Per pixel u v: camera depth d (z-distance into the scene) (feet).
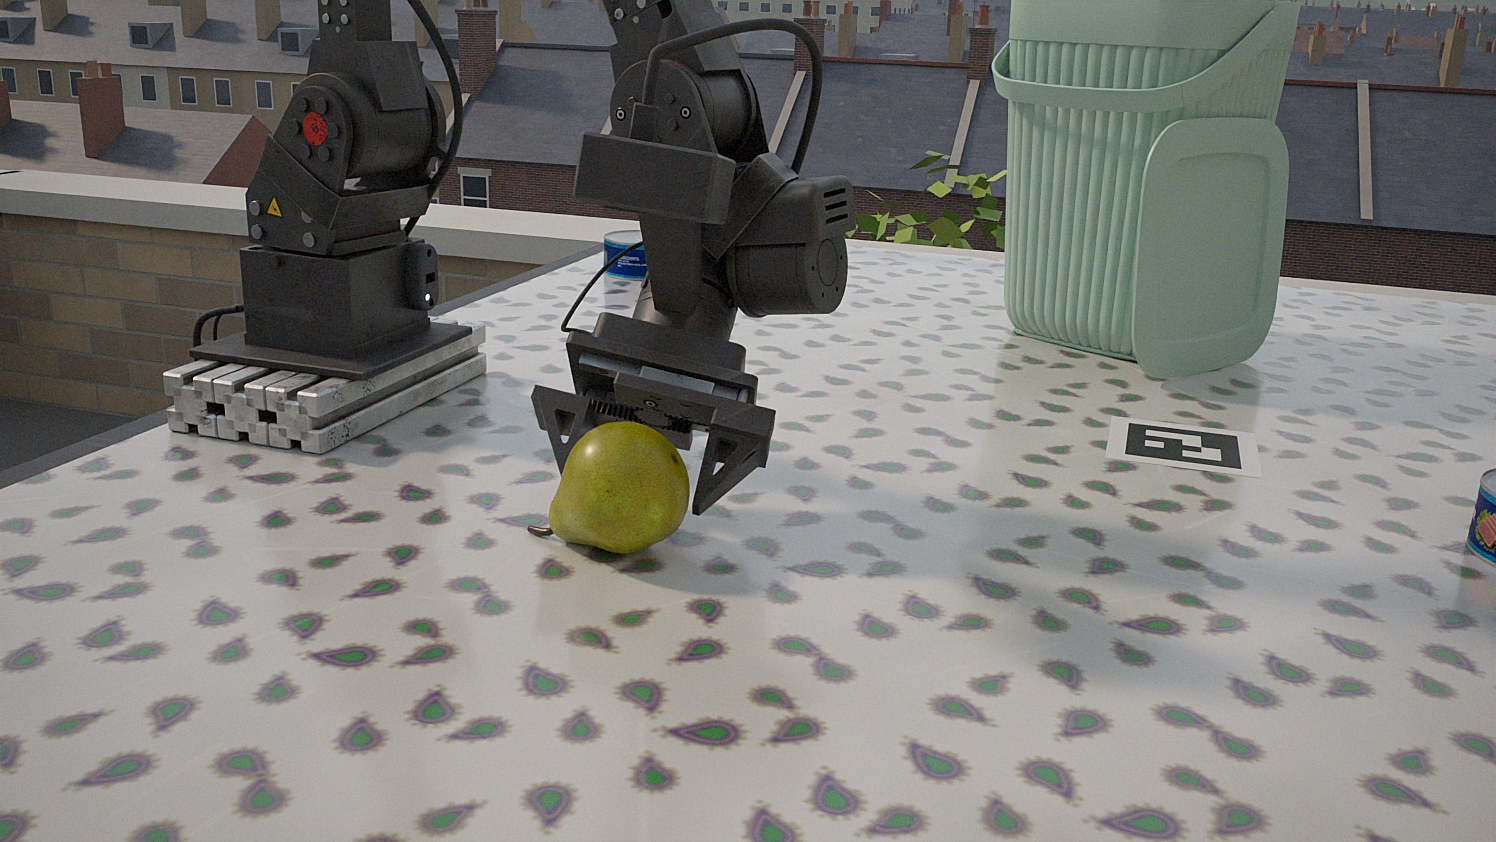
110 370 10.537
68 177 10.900
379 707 1.719
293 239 2.770
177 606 1.977
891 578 2.168
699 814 1.516
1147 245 3.250
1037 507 2.506
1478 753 1.700
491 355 3.433
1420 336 4.033
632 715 1.722
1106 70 3.390
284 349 2.850
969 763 1.639
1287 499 2.595
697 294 2.312
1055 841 1.489
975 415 3.068
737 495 2.512
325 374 2.729
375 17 2.680
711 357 2.267
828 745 1.669
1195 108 3.316
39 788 1.516
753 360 3.476
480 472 2.584
